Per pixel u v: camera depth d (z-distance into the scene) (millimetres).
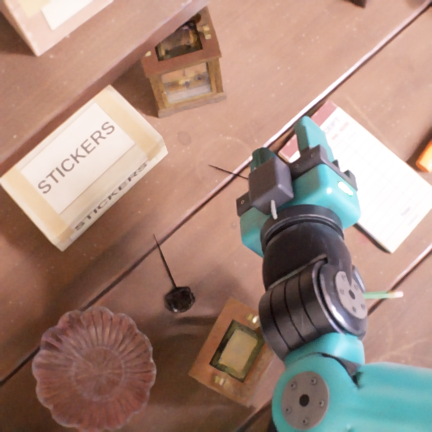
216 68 835
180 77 866
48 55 510
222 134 904
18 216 894
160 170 898
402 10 931
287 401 555
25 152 509
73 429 832
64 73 506
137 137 855
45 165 854
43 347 858
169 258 873
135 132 857
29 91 505
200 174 894
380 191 868
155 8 514
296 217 640
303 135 703
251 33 933
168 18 512
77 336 857
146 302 862
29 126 499
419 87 906
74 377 846
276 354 599
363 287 730
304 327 583
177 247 875
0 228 891
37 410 839
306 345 585
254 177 674
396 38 923
